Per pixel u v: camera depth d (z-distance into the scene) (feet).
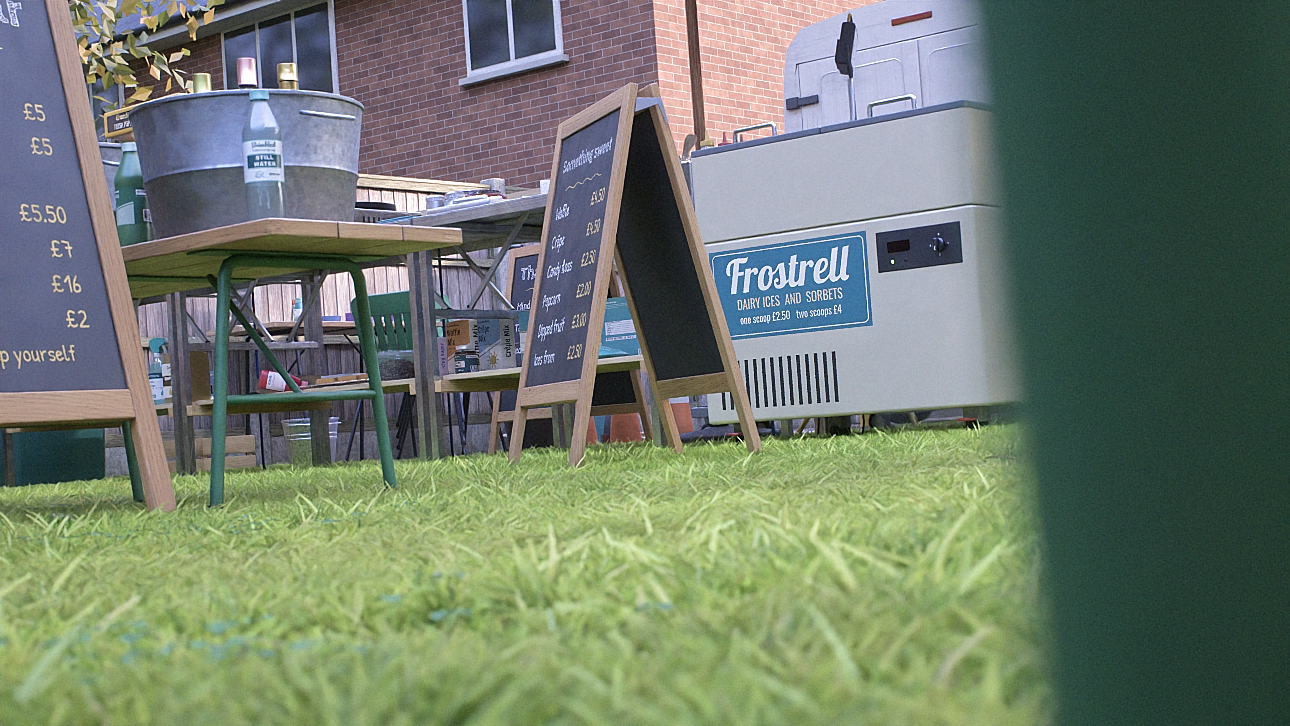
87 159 9.014
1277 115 0.280
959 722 1.486
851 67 22.346
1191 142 0.281
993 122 0.304
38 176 8.762
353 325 31.042
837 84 36.359
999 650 2.114
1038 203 0.296
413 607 2.995
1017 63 0.297
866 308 16.107
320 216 9.865
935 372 15.674
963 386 15.502
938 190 15.627
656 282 13.575
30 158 8.757
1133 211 0.284
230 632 2.763
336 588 3.259
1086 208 0.287
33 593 3.474
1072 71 0.286
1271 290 0.279
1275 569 0.282
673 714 1.491
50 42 9.081
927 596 2.475
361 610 3.038
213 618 2.671
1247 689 0.284
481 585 3.177
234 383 31.708
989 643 2.142
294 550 5.397
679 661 2.111
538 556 4.258
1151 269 0.284
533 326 13.783
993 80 0.303
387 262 23.441
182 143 9.656
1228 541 0.283
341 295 33.786
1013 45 0.297
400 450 34.081
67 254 8.756
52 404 8.395
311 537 6.014
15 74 8.842
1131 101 0.284
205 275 10.827
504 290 36.930
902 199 15.856
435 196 20.624
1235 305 0.281
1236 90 0.279
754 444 12.730
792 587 2.847
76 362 8.600
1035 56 0.293
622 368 19.895
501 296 21.249
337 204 9.976
